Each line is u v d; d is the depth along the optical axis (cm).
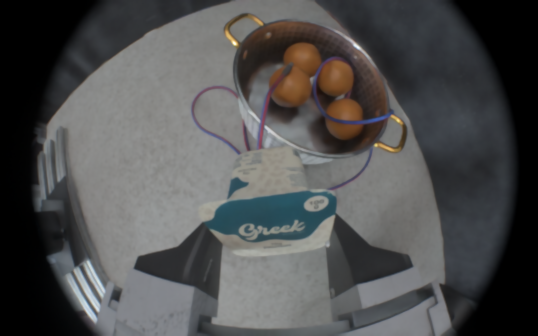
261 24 20.0
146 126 24.9
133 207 22.9
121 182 22.9
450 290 8.3
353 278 5.9
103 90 23.4
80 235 16.6
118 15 16.2
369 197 30.2
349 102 23.9
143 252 22.2
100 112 23.0
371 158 31.3
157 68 26.3
